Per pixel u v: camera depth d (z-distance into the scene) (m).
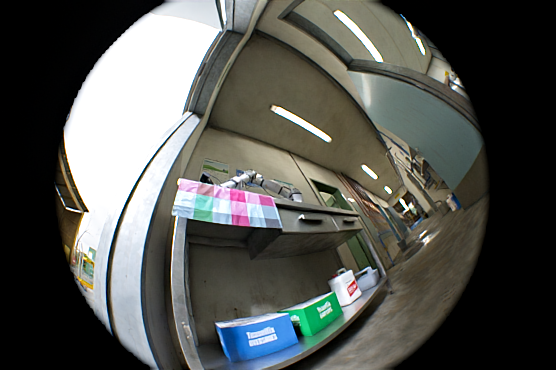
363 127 2.780
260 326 0.316
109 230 0.198
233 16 0.335
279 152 2.582
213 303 0.511
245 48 1.242
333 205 2.842
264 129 2.400
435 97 0.275
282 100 2.056
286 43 1.160
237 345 0.223
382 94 0.915
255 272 0.785
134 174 0.391
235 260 0.785
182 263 0.297
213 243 0.741
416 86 0.412
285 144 2.743
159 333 0.144
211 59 0.797
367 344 0.190
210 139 1.708
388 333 0.173
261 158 2.011
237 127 2.239
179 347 0.195
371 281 0.683
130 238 0.248
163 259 0.504
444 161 0.544
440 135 0.452
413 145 1.020
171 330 0.258
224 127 2.170
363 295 0.594
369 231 2.143
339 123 2.605
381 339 0.165
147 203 0.366
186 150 0.888
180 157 0.730
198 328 0.352
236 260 0.788
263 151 2.242
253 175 1.187
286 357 0.183
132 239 0.251
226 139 1.931
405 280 0.611
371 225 2.397
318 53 1.091
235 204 0.519
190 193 0.440
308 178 2.352
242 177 0.998
